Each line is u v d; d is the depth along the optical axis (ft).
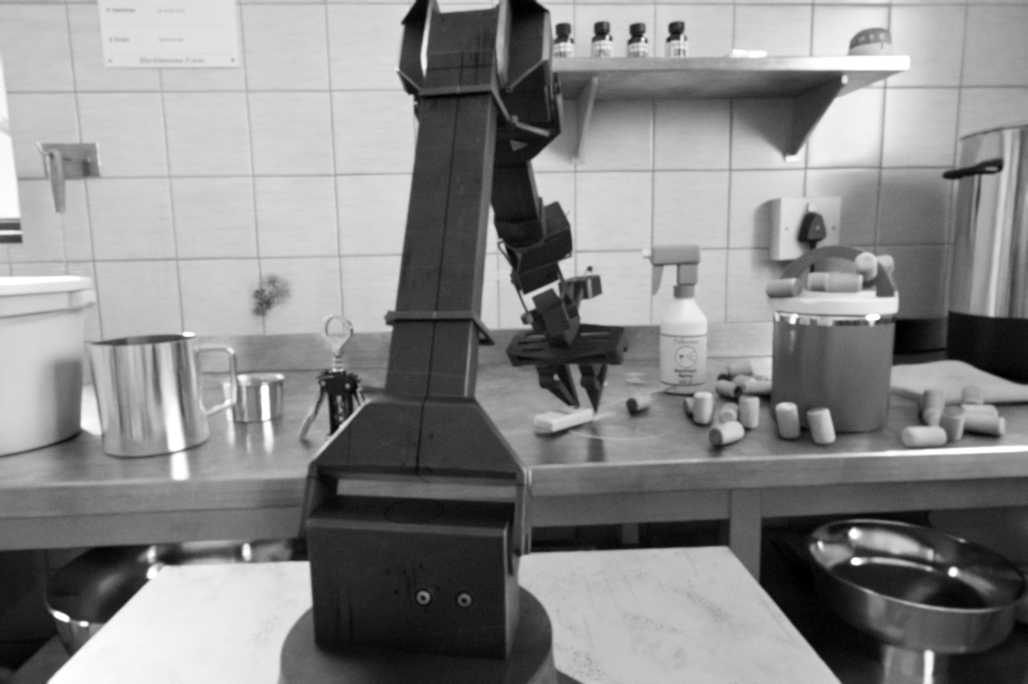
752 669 1.280
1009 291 3.308
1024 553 3.799
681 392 3.147
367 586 0.915
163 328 4.029
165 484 2.106
